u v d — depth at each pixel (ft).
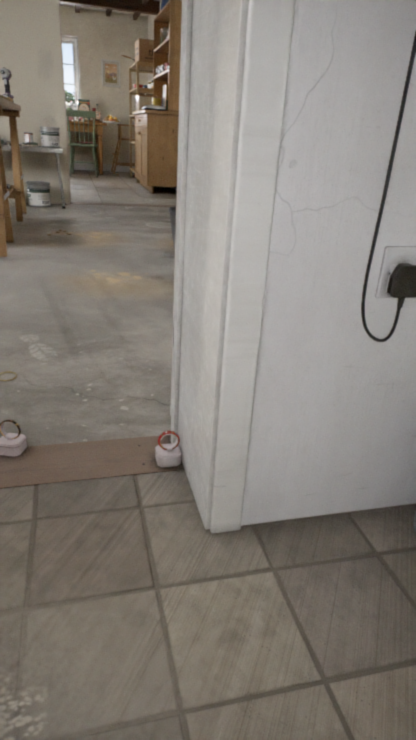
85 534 3.168
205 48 2.689
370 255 2.712
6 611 2.650
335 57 2.301
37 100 15.120
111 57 27.612
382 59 2.353
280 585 2.902
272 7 2.121
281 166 2.438
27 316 6.673
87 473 3.717
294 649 2.541
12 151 12.482
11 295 7.441
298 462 3.214
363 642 2.599
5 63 14.581
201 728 2.185
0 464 3.757
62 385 4.959
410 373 3.140
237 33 2.191
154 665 2.424
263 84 2.231
